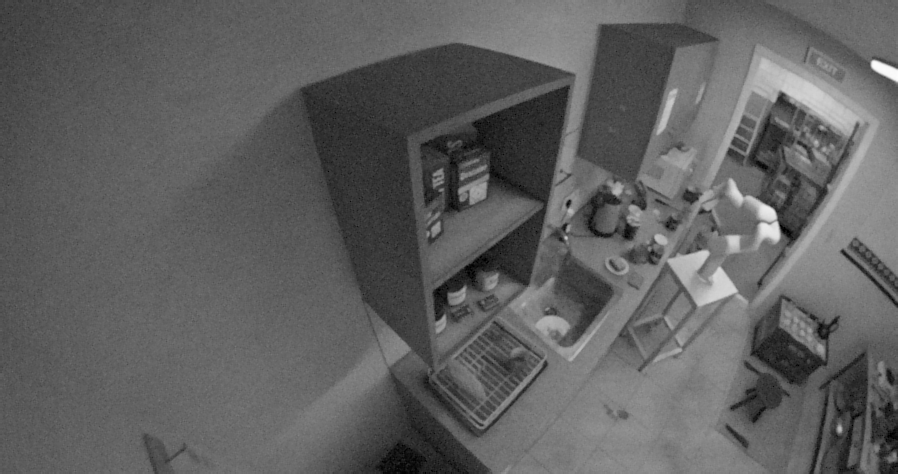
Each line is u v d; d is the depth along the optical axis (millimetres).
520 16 821
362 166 521
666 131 1414
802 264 1935
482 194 782
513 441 1173
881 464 732
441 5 645
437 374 1363
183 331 618
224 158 521
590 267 1730
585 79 1266
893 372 1074
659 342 2397
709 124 2118
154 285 521
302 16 471
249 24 417
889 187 1039
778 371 2070
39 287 315
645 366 2160
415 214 477
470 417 1239
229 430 877
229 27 397
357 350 1165
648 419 1999
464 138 717
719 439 1812
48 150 260
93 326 435
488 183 847
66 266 355
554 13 904
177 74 379
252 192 601
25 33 137
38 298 318
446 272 657
